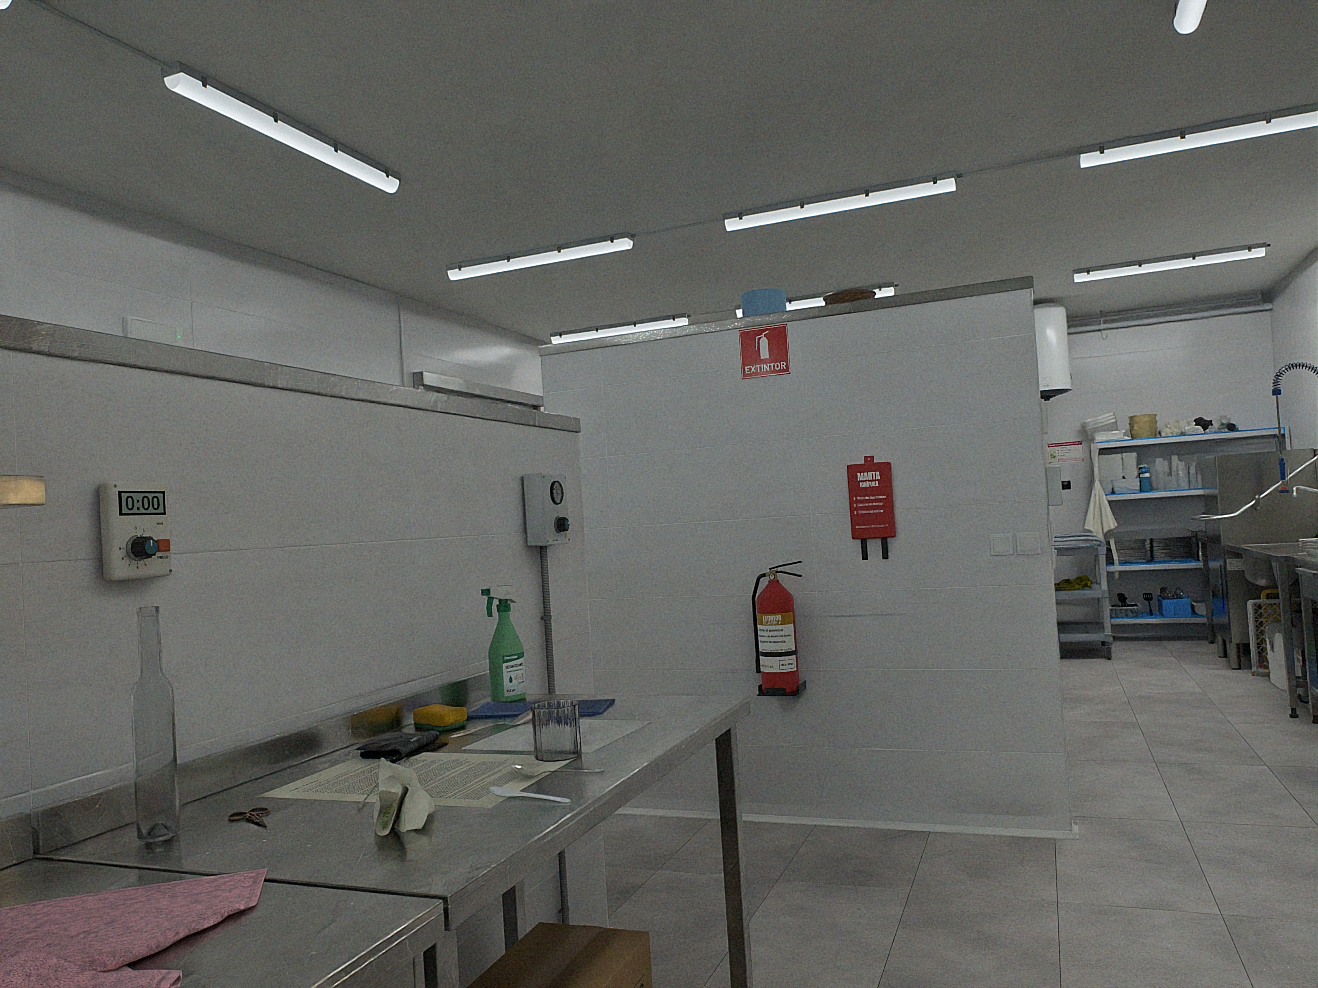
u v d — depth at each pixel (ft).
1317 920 9.174
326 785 5.148
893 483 12.640
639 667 13.966
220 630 5.494
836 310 12.897
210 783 5.102
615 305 23.596
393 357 20.912
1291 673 17.202
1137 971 8.411
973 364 12.275
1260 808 12.472
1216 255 21.782
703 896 10.711
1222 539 22.193
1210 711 18.115
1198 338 27.664
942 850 11.676
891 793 12.640
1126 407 28.347
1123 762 15.026
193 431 5.415
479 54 10.881
